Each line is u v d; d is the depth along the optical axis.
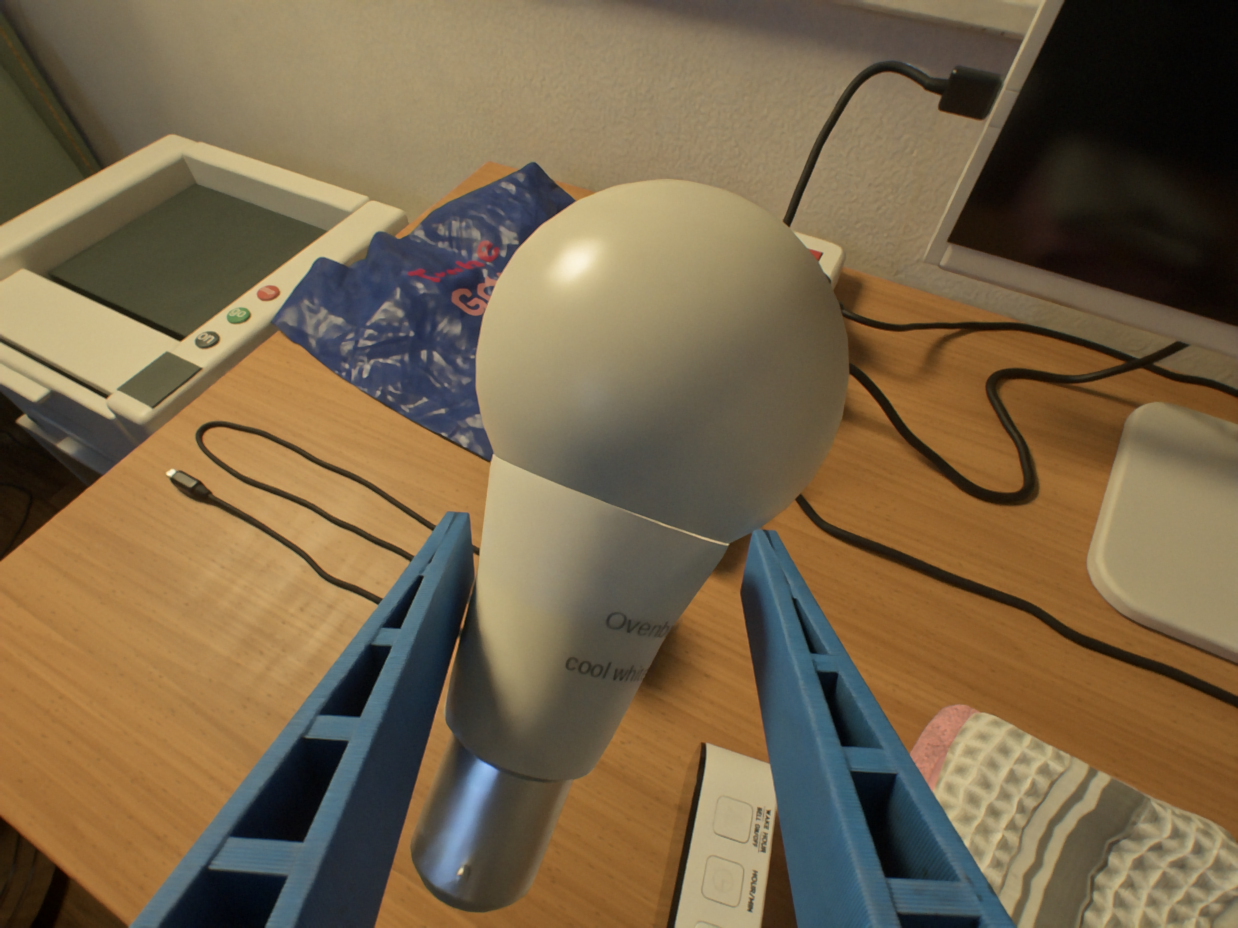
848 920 0.059
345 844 0.061
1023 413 0.444
